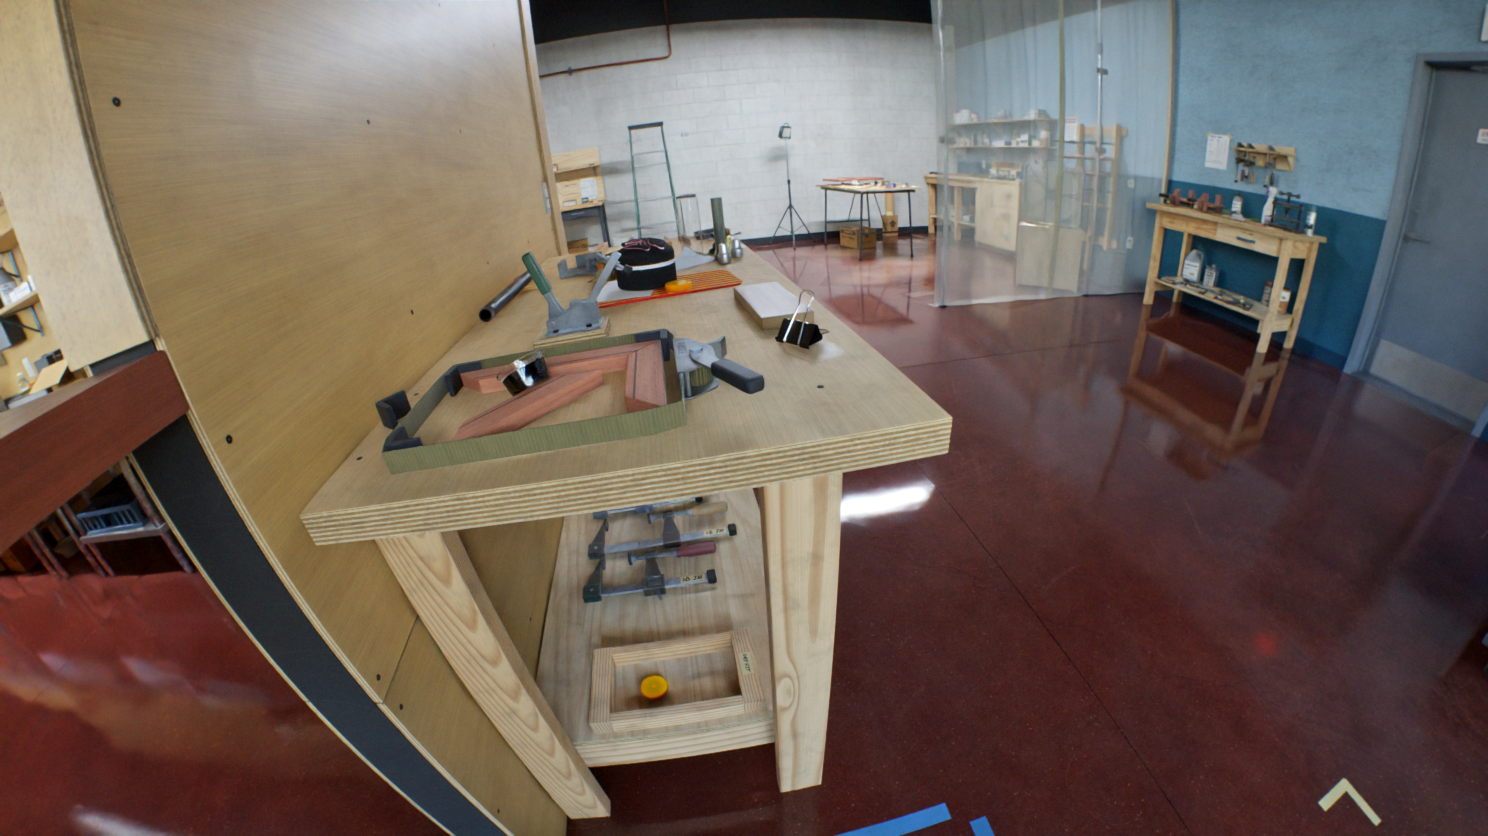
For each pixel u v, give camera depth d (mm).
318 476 435
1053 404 2209
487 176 1069
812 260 5624
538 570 1108
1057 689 1004
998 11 4769
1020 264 4046
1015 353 2792
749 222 6823
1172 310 3353
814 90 6057
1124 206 3962
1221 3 2229
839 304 3942
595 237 6646
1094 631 1119
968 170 6475
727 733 831
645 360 577
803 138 6355
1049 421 2079
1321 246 2137
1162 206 3033
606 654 930
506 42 1249
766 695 860
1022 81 4838
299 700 1121
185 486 308
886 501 1747
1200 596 1112
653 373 539
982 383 2482
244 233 343
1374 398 1790
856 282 4547
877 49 5845
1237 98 2440
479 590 587
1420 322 1612
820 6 5514
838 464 437
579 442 449
